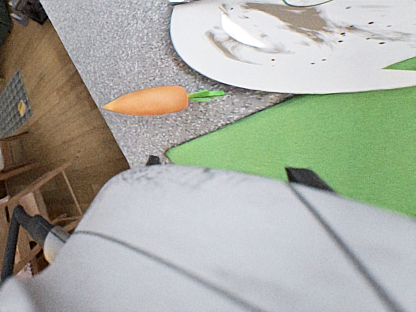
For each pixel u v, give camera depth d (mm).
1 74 2948
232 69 145
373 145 101
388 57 96
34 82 2005
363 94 103
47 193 1760
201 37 163
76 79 1426
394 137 97
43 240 53
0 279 63
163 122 200
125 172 51
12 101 2527
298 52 123
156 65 207
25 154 2175
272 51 133
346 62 106
